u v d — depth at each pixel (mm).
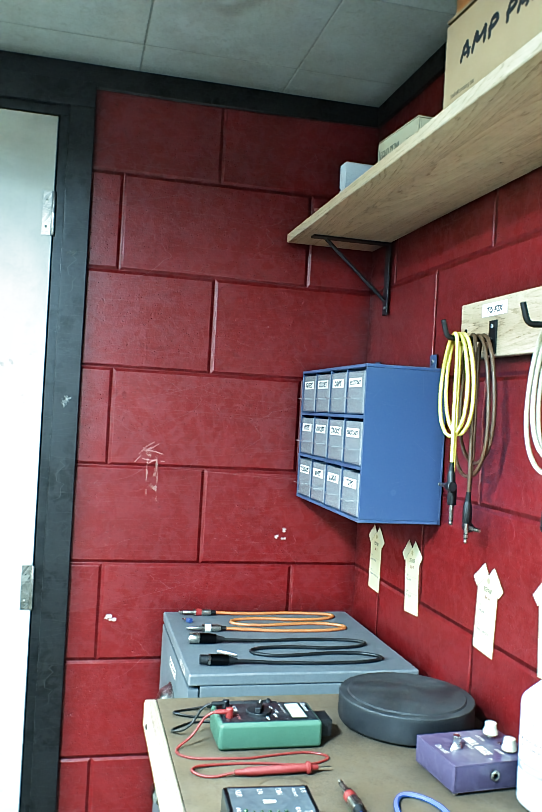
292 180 1766
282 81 1690
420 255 1549
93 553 1675
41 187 1643
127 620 1693
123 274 1683
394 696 1181
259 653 1416
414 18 1393
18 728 1644
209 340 1727
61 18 1466
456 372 1179
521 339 1134
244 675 1318
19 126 1632
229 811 814
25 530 1643
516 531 1160
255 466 1753
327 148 1783
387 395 1370
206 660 1341
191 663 1354
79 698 1672
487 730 1056
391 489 1374
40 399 1647
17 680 1643
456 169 1175
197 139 1716
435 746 1023
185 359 1715
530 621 1112
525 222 1183
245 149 1741
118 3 1400
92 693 1678
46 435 1651
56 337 1639
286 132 1761
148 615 1703
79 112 1643
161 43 1544
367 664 1403
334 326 1792
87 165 1648
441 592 1382
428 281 1506
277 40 1505
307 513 1782
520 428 1165
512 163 1134
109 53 1602
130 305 1687
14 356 1635
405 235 1628
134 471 1693
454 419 1181
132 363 1690
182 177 1710
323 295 1785
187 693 1299
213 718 1102
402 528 1560
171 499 1712
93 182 1667
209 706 1200
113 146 1676
